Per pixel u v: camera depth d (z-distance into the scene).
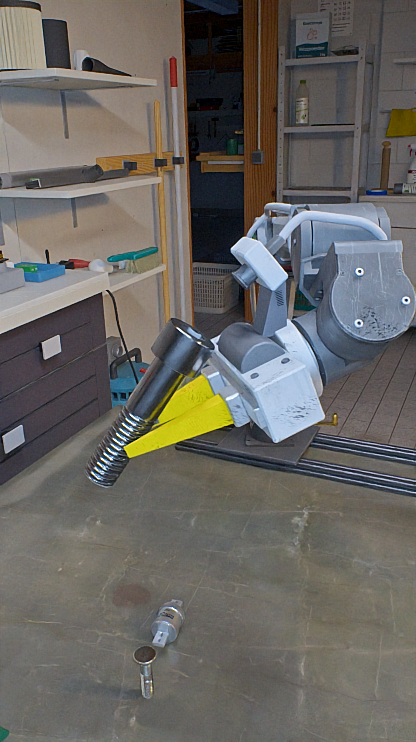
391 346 3.727
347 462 1.035
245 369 0.457
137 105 2.383
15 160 1.829
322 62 3.552
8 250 1.849
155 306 2.710
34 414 1.374
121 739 0.573
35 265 1.524
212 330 4.111
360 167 3.933
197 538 0.853
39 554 0.828
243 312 4.497
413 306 0.421
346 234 0.490
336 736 0.571
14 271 1.374
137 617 0.717
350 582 0.763
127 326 2.519
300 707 0.600
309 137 3.999
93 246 2.237
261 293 0.486
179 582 0.770
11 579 0.783
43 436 1.413
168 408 0.505
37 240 1.961
